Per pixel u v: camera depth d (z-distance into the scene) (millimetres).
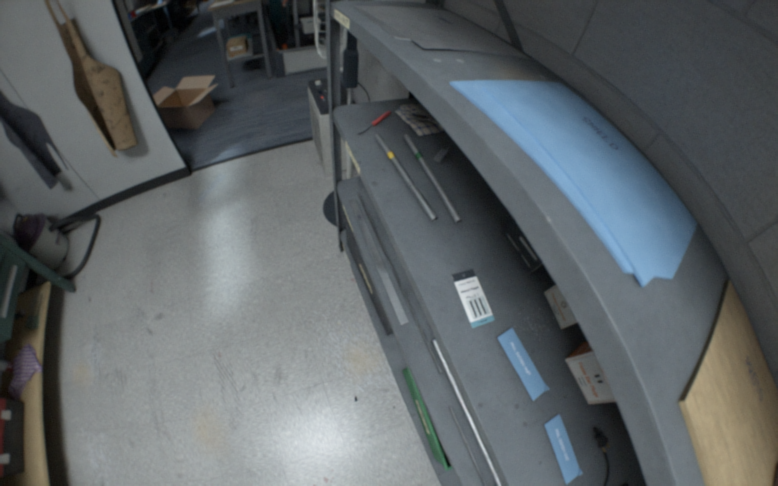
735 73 115
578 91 345
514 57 375
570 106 285
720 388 101
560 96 298
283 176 1736
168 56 3031
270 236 1487
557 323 468
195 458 833
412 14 444
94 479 589
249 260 1395
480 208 602
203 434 904
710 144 182
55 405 709
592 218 181
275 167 1776
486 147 219
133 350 1030
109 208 1463
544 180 200
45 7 365
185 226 1460
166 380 996
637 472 290
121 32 723
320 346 1205
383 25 376
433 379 706
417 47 331
